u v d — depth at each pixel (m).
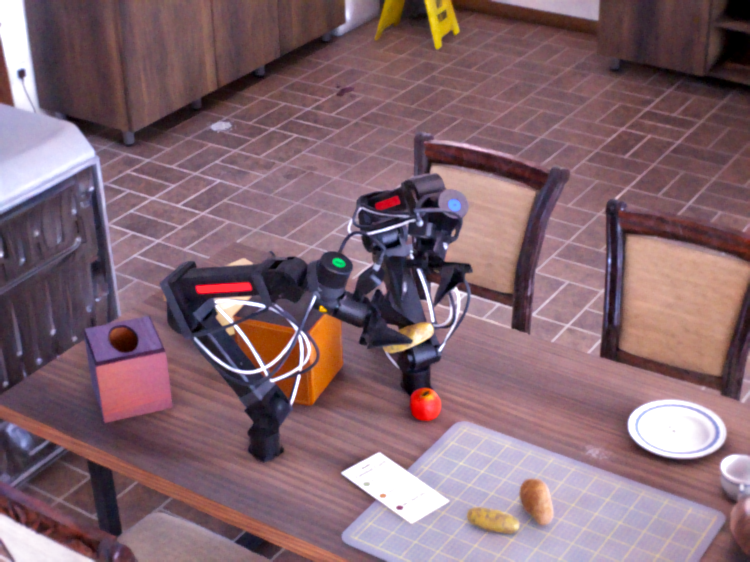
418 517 2.562
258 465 2.724
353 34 7.088
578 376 2.966
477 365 3.015
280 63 6.750
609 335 3.391
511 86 6.407
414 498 2.611
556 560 2.450
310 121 6.106
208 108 6.274
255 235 5.176
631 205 5.311
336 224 5.235
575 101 6.232
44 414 2.894
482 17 7.272
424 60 6.730
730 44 6.410
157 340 2.860
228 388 2.963
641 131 5.924
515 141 5.860
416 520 2.555
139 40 5.680
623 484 2.633
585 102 6.219
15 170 3.550
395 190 2.720
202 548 2.922
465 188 3.636
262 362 2.687
